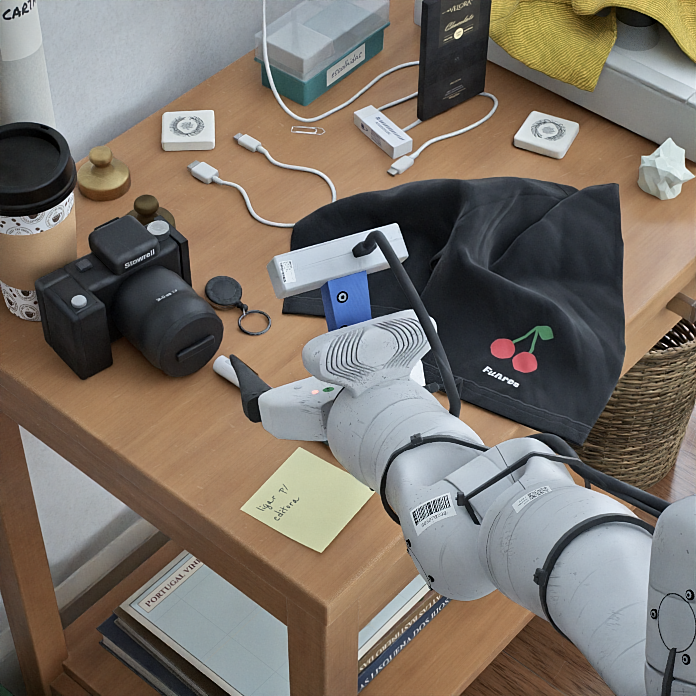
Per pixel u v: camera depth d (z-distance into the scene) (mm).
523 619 1844
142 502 1337
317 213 1416
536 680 1983
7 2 1224
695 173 1486
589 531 757
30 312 1337
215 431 1262
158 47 1553
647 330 1473
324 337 1033
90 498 1853
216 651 1724
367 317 1067
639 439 2093
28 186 1233
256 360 1316
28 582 1666
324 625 1166
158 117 1540
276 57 1542
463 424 990
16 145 1275
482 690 1973
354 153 1504
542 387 1291
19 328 1340
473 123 1537
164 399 1285
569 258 1380
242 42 1653
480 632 1831
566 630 737
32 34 1258
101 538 1915
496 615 1847
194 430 1262
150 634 1760
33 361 1313
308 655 1263
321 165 1491
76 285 1273
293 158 1498
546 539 768
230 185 1463
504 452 913
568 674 1990
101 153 1439
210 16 1591
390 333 1036
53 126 1336
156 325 1258
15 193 1230
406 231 1397
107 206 1449
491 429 1265
